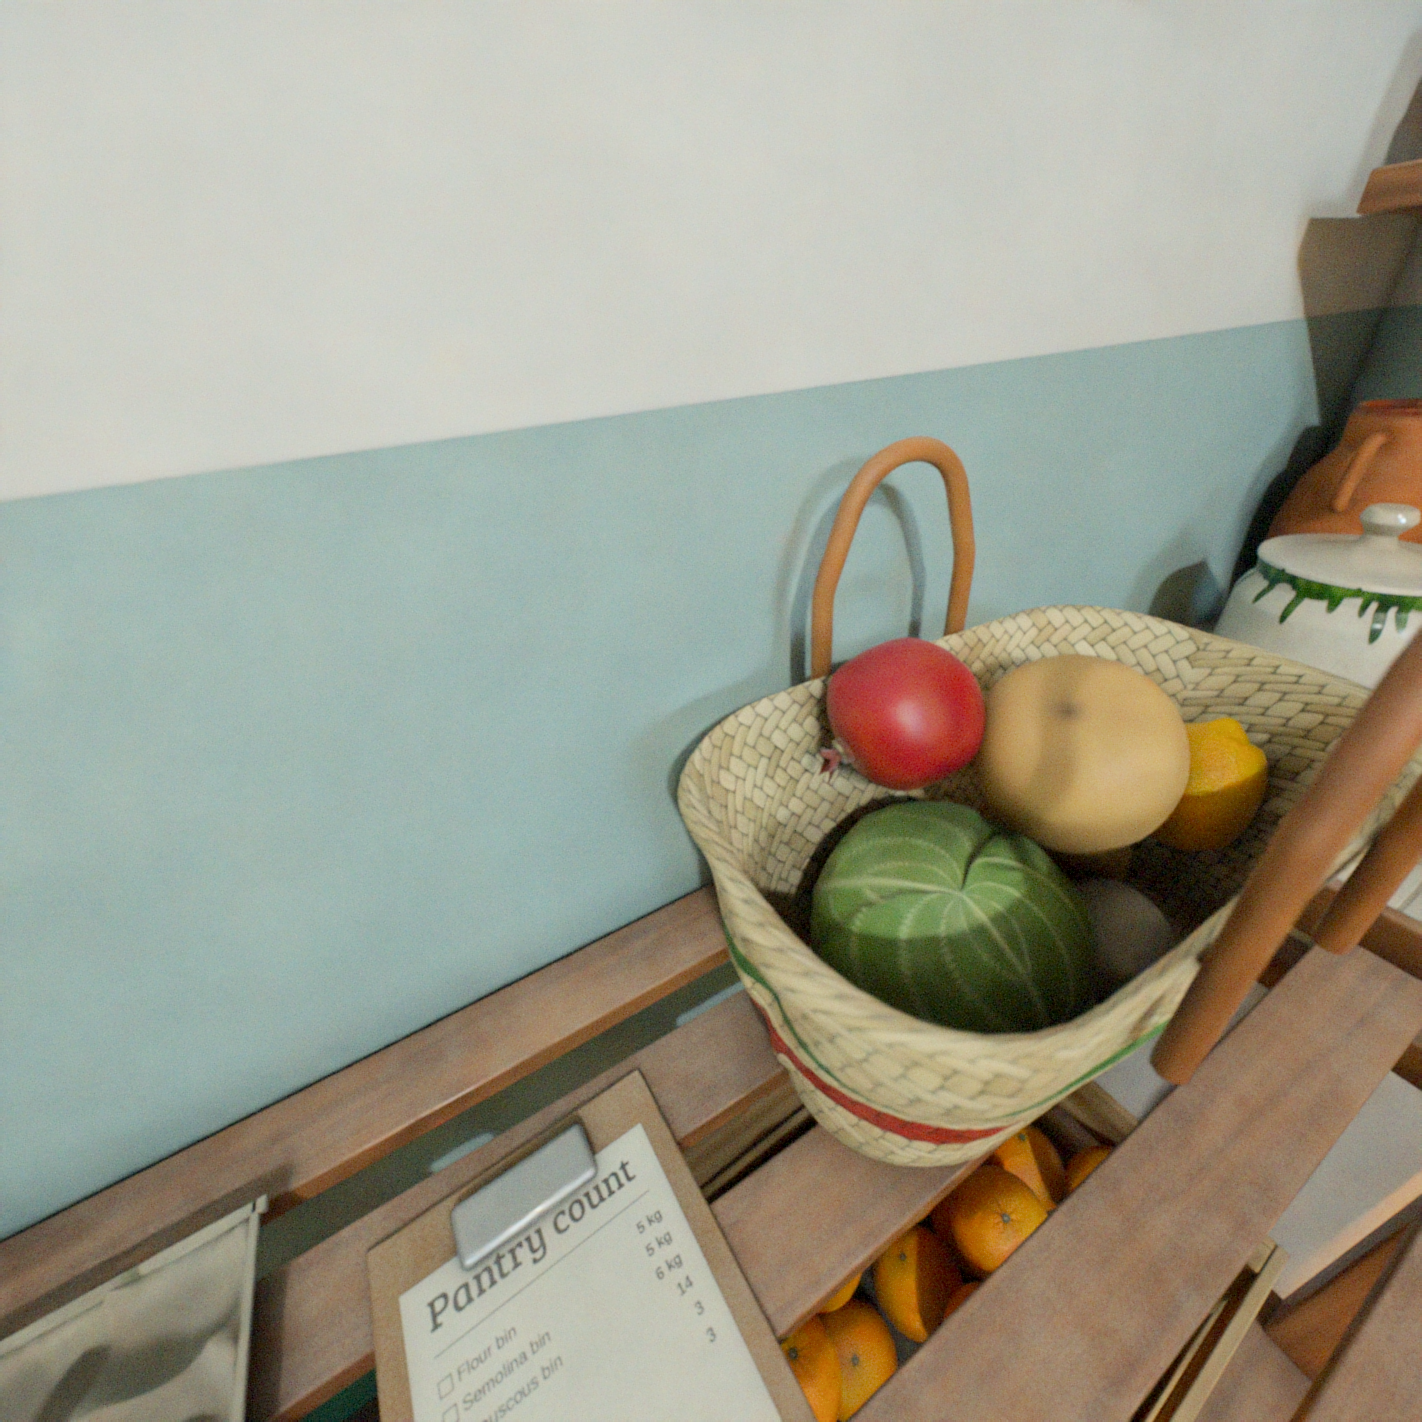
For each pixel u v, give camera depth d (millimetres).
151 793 262
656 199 263
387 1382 253
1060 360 430
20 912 256
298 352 226
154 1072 316
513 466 279
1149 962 330
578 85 234
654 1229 290
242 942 310
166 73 184
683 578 350
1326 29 424
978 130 325
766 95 268
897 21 282
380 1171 433
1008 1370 246
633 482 311
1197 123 401
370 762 304
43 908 260
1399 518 455
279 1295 282
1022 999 268
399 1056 375
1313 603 473
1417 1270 262
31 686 227
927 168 320
